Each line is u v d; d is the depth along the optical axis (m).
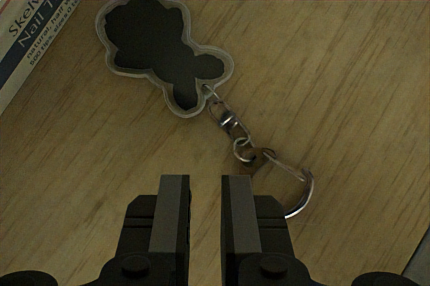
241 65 0.238
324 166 0.227
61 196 0.230
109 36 0.243
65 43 0.244
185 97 0.234
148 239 0.122
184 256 0.113
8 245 0.227
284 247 0.120
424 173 0.224
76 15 0.247
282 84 0.235
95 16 0.246
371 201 0.223
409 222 0.221
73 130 0.236
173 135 0.233
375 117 0.230
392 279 0.099
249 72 0.237
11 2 0.211
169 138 0.233
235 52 0.239
